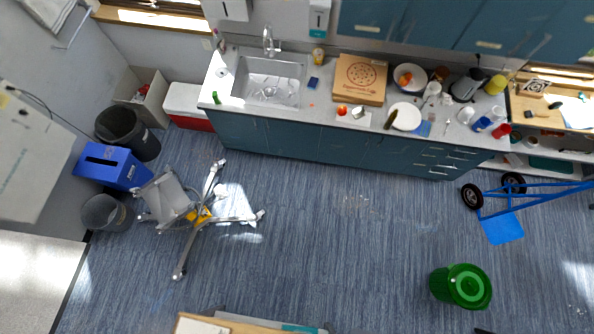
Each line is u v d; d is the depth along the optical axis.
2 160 1.552
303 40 2.159
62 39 2.043
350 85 2.034
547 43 1.475
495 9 1.350
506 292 2.485
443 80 2.093
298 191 2.790
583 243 2.644
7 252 2.557
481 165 2.791
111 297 2.435
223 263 2.545
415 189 2.811
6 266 2.515
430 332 2.369
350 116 2.048
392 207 2.744
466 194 2.730
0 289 2.450
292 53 2.242
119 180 2.310
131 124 2.728
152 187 2.006
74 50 2.149
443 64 2.130
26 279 2.479
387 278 2.516
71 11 1.993
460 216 2.720
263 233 2.644
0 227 1.823
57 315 2.381
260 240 2.621
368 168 2.754
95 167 2.290
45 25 1.864
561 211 2.749
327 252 2.590
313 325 2.379
